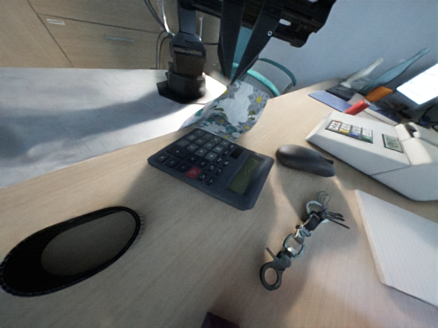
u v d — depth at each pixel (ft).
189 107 1.404
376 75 3.590
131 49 2.713
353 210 0.634
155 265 0.333
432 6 2.614
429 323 0.409
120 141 0.907
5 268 0.237
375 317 0.383
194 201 0.463
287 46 4.275
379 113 1.935
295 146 0.682
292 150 0.652
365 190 0.760
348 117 1.196
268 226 0.474
